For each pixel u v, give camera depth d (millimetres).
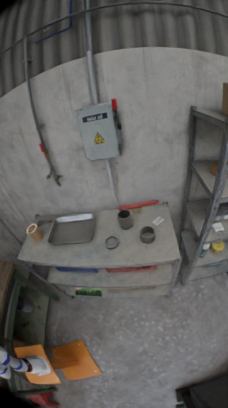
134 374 664
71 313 1179
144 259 764
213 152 930
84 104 682
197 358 746
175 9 305
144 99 700
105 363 753
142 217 1008
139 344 945
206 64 552
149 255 781
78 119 626
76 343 893
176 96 693
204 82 630
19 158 816
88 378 564
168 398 376
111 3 254
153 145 885
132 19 366
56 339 887
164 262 754
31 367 235
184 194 1153
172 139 865
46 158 801
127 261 760
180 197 1169
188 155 940
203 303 1219
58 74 530
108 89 645
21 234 1377
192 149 913
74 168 936
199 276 1368
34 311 976
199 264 1115
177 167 995
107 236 901
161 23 393
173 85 651
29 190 1005
